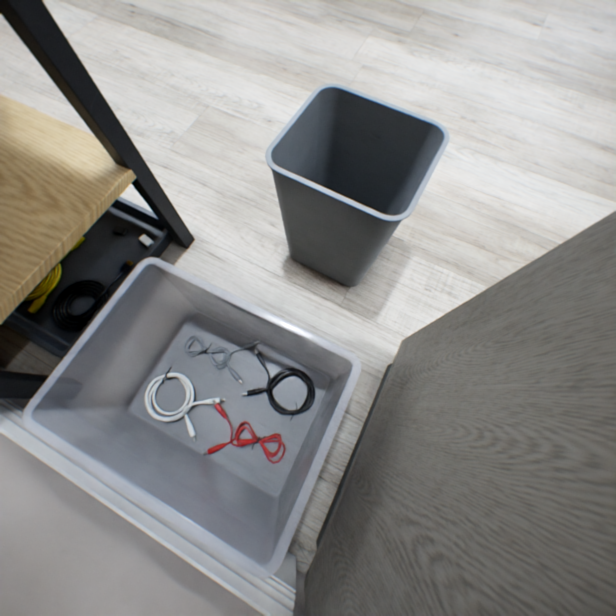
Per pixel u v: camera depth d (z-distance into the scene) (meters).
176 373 0.546
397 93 0.854
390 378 0.467
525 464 0.145
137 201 0.707
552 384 0.152
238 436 0.514
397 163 0.502
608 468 0.109
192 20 0.970
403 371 0.417
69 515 0.322
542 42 0.948
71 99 0.341
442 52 0.924
